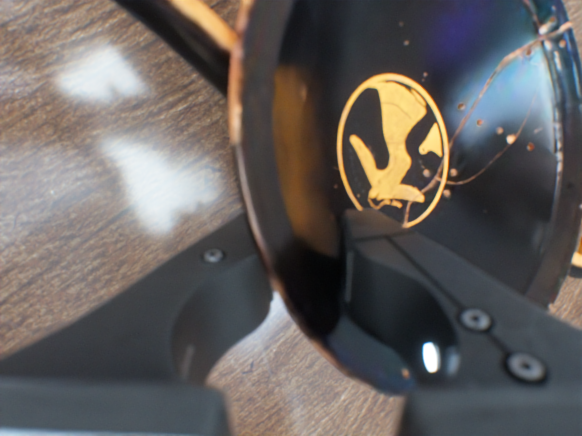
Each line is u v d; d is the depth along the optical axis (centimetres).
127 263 22.4
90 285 22.1
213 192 23.2
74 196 21.4
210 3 22.1
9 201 20.7
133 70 21.5
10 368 5.3
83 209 21.6
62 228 21.5
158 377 5.0
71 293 21.9
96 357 5.4
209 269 7.5
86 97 21.1
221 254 8.0
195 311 7.0
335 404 26.4
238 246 8.4
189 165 22.7
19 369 5.2
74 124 21.1
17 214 20.9
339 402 26.4
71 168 21.3
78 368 5.2
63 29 20.5
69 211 21.5
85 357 5.4
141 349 5.5
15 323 21.4
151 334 5.8
